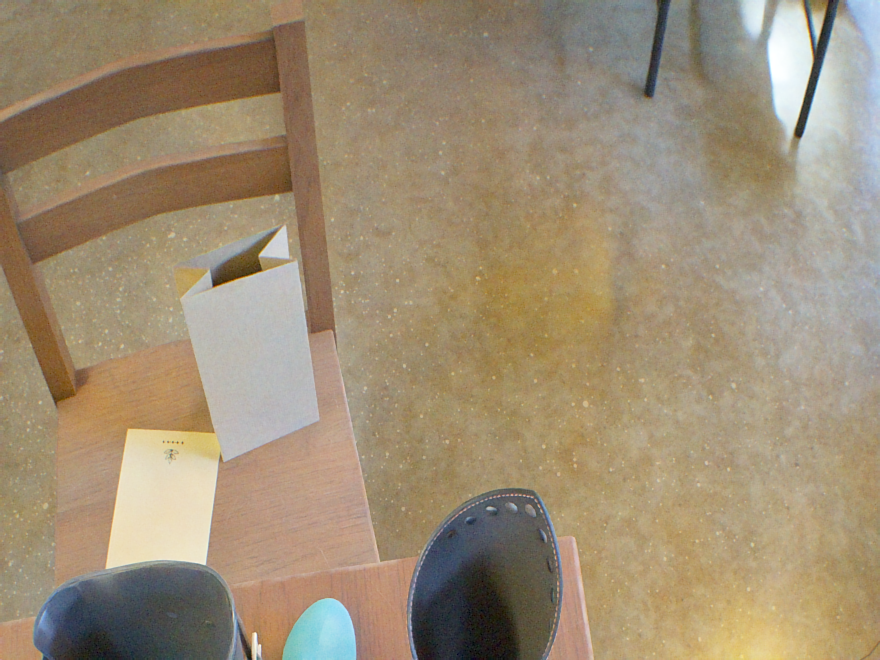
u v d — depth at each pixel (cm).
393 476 171.8
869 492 170.2
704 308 179.8
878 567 166.5
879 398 175.1
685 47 197.7
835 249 183.8
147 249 185.0
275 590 86.6
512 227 184.5
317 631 79.5
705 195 186.7
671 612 165.0
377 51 197.0
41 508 171.8
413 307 180.2
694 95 193.8
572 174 187.8
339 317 179.9
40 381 178.4
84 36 201.8
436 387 175.9
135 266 184.1
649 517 169.3
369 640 85.3
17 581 168.5
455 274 181.9
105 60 199.2
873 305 180.5
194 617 65.9
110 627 67.3
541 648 67.1
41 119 94.2
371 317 179.8
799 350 177.6
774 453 172.1
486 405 174.9
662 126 191.3
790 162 189.5
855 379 176.1
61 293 183.2
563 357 177.2
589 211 185.4
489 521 66.0
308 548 119.9
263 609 86.1
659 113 192.2
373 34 198.4
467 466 172.0
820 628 163.9
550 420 174.0
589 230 184.3
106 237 186.2
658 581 166.4
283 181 108.9
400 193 186.9
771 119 192.6
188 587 62.4
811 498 169.9
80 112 95.6
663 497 170.2
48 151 98.3
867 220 186.1
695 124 191.6
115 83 94.2
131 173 103.8
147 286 182.8
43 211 103.2
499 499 63.7
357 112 192.5
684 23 199.8
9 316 182.4
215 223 186.1
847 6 204.5
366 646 85.2
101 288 183.1
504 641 76.8
